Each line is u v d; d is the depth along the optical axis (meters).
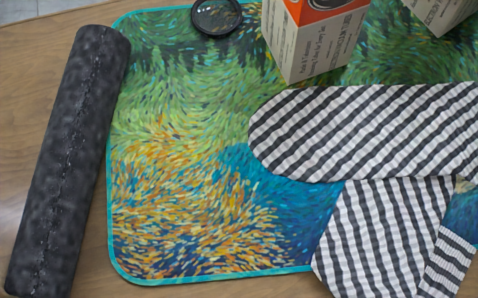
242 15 0.404
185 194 0.358
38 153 0.370
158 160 0.366
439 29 0.390
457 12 0.366
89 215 0.356
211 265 0.343
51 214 0.314
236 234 0.350
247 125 0.375
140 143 0.370
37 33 0.403
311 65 0.366
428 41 0.398
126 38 0.365
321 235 0.350
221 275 0.341
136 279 0.340
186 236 0.349
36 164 0.332
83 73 0.342
